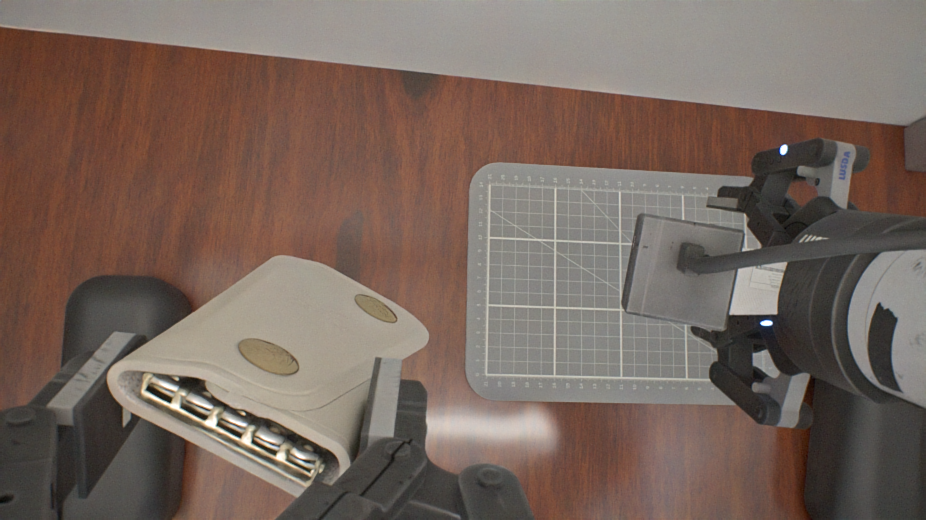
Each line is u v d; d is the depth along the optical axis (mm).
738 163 607
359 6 490
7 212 533
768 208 386
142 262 539
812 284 301
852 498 521
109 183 545
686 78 567
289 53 568
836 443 540
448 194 574
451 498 149
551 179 583
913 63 519
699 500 562
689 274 296
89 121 550
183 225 547
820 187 358
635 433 564
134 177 547
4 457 136
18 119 544
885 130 628
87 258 535
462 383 554
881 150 624
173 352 172
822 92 575
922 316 252
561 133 592
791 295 313
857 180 618
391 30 520
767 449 574
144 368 165
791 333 316
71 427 155
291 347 198
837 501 528
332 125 571
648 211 588
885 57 513
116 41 561
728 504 564
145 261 539
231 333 187
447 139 580
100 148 548
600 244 579
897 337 262
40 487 123
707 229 311
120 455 463
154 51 563
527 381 557
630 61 544
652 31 498
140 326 476
